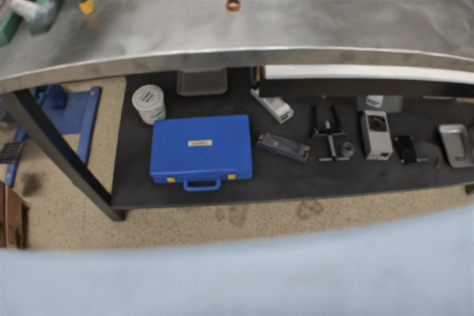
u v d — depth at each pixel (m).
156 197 1.161
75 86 1.628
